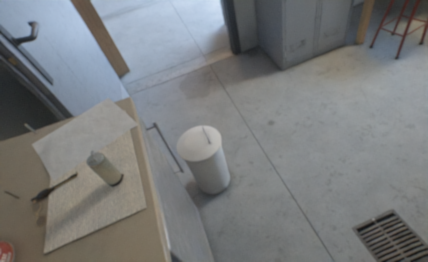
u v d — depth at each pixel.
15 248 0.674
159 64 2.760
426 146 1.656
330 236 1.428
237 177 1.753
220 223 1.579
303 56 2.303
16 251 0.669
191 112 2.229
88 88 1.538
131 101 0.961
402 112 1.842
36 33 1.048
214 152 1.398
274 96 2.168
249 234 1.508
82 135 0.882
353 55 2.296
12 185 0.804
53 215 0.708
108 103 0.972
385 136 1.748
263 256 1.425
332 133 1.837
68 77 1.337
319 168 1.688
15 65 1.025
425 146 1.657
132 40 3.168
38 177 0.806
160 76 2.627
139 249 0.612
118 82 2.259
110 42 2.504
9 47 0.993
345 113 1.925
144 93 2.502
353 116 1.895
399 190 1.517
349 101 1.988
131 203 0.687
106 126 0.889
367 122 1.842
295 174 1.691
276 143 1.869
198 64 2.635
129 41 3.165
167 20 3.327
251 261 1.420
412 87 1.961
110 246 0.630
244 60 2.544
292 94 2.143
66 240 0.656
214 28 3.010
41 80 1.087
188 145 1.437
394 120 1.813
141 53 2.954
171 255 0.671
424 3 2.532
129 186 0.721
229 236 1.522
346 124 1.863
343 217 1.477
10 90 1.437
